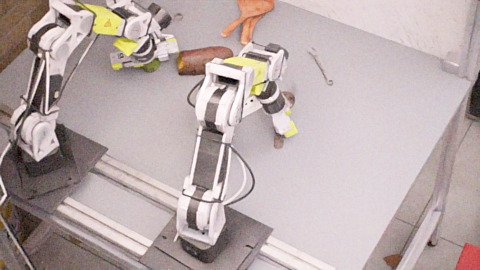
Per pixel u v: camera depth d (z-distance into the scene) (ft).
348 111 6.215
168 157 6.083
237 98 4.862
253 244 5.330
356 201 5.689
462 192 8.769
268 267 5.416
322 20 6.876
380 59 6.532
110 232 5.545
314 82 6.435
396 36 6.592
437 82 6.324
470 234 8.432
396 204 5.644
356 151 5.966
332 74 6.473
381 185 5.756
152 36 6.058
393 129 6.067
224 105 4.807
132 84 6.593
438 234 8.260
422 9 6.214
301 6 6.977
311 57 6.612
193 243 5.158
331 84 6.381
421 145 5.950
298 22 6.886
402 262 7.501
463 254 7.368
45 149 5.684
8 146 5.807
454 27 6.165
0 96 6.636
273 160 5.980
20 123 5.483
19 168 5.908
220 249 5.297
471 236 8.416
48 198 5.749
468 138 9.223
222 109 4.808
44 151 5.687
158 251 5.393
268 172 5.914
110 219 5.613
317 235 5.541
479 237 8.401
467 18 6.026
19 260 7.860
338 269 5.362
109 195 5.906
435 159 9.077
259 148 6.062
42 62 5.193
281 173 5.898
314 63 6.567
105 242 5.632
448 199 8.728
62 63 5.419
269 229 5.427
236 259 5.270
